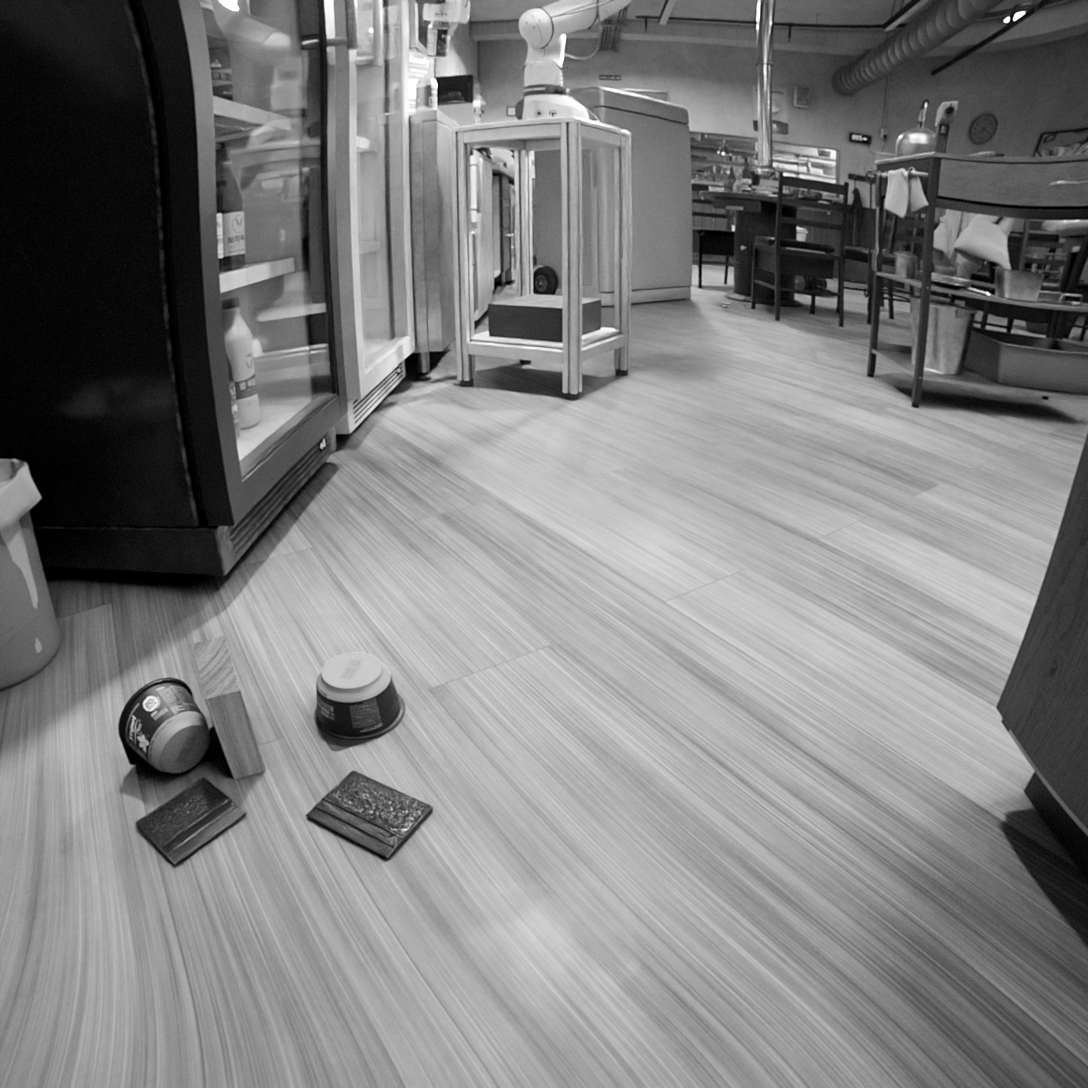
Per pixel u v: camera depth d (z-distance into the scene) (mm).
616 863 588
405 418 1827
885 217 4477
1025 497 1353
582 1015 443
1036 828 557
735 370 2346
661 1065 400
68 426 914
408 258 1939
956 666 816
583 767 705
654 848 602
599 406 1902
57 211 767
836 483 1404
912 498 1335
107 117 712
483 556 1128
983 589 992
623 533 1197
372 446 1628
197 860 567
